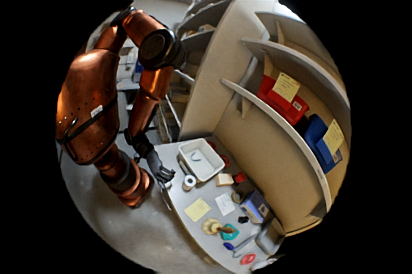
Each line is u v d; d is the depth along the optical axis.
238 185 0.421
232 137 0.573
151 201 0.753
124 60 0.796
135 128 0.220
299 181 0.216
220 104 0.515
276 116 0.197
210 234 0.189
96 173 0.527
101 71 0.086
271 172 0.361
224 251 0.117
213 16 0.265
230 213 0.286
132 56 0.800
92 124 0.112
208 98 0.438
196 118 0.500
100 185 0.470
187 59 0.931
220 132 0.658
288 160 0.288
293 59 0.114
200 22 0.391
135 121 0.206
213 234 0.193
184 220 0.222
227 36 0.222
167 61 0.128
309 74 0.098
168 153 0.434
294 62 0.122
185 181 0.292
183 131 0.520
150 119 0.232
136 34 0.080
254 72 0.379
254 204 0.288
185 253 0.306
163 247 0.305
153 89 0.160
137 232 0.335
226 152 0.593
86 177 0.340
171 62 0.142
